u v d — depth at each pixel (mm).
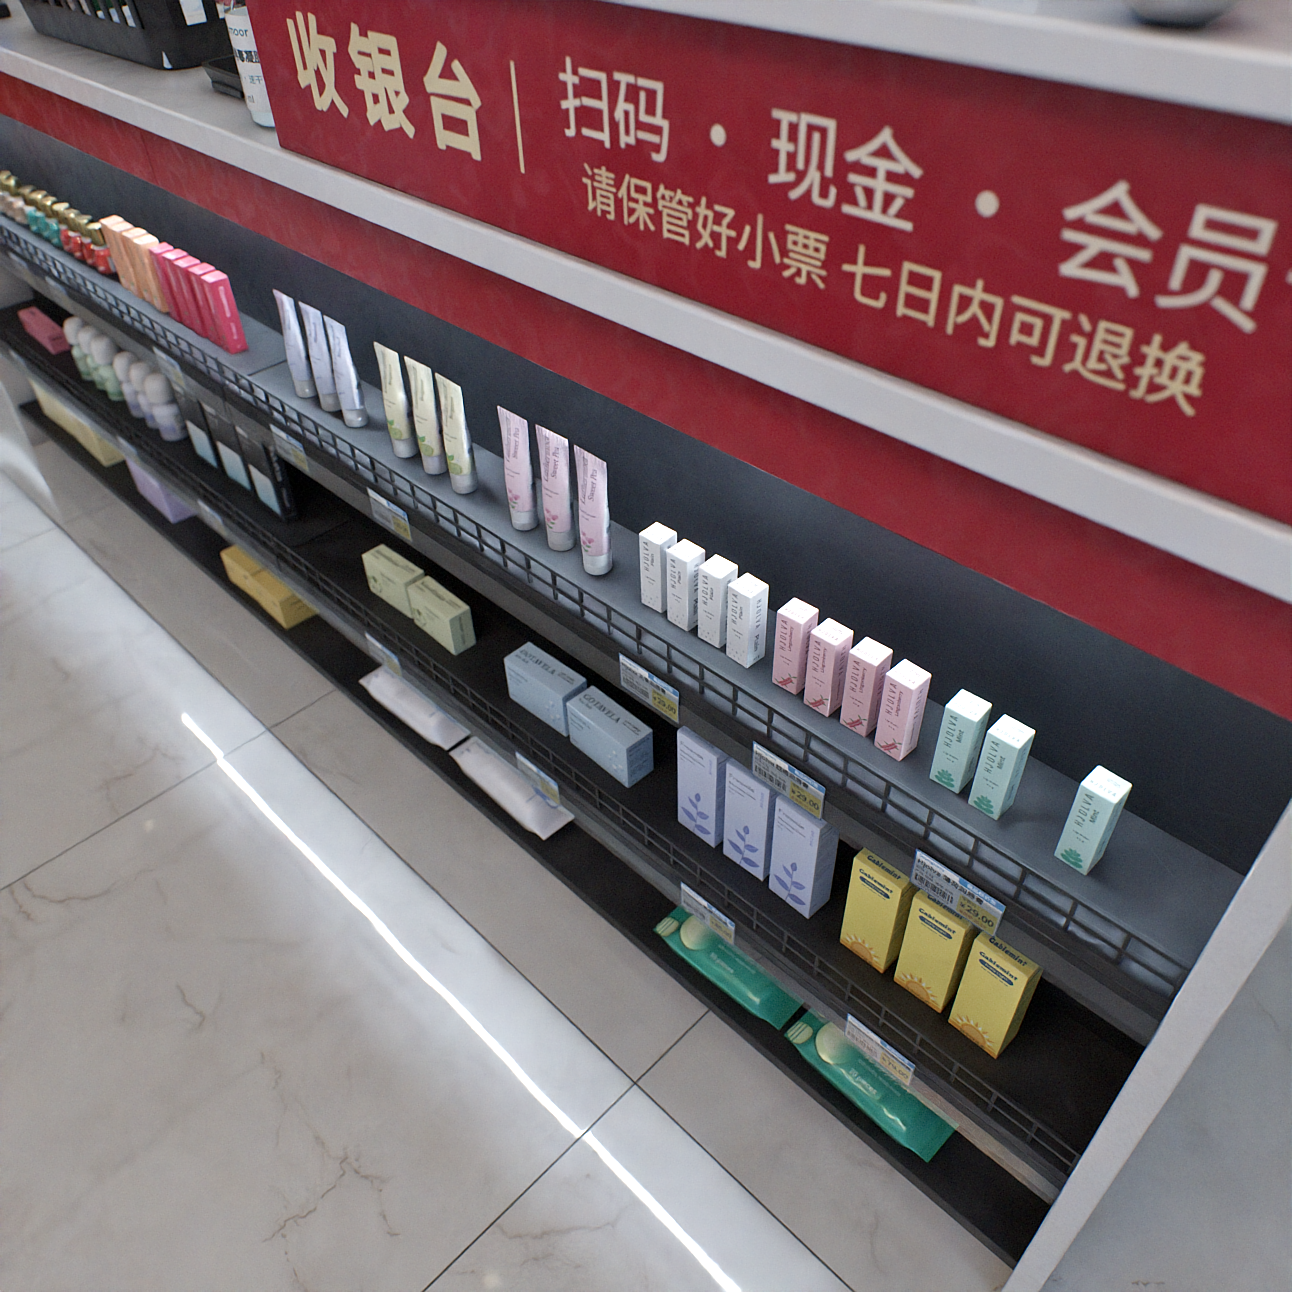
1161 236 411
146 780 1550
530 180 661
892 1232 1060
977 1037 888
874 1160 1114
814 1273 1035
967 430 512
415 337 1136
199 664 1739
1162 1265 1029
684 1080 1186
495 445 1128
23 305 2123
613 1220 1078
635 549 1002
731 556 932
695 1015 1245
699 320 606
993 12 400
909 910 912
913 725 776
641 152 583
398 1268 1050
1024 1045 892
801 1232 1063
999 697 785
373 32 700
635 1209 1085
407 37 678
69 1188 1116
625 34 550
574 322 727
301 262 1239
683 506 946
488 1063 1208
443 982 1288
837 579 849
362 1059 1216
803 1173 1106
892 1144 1029
